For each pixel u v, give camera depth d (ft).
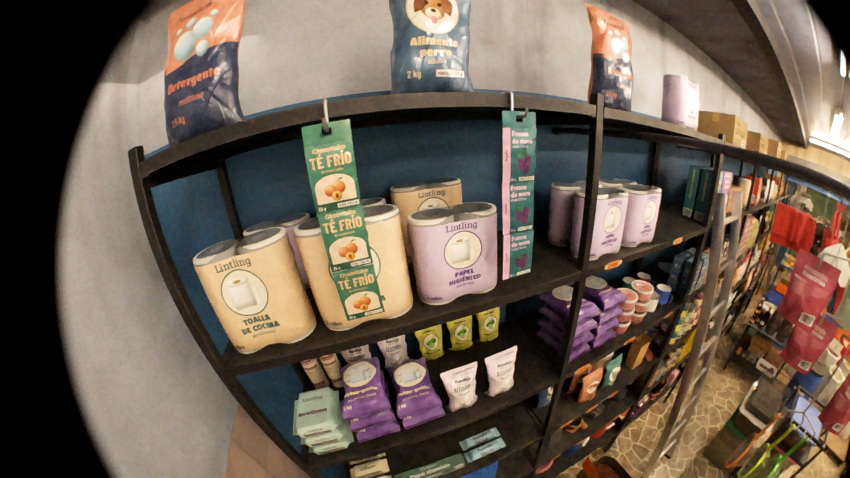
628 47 1.745
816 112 3.383
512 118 1.422
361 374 2.430
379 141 2.427
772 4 1.040
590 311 2.940
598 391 4.329
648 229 2.816
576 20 2.598
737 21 1.996
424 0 1.113
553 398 3.272
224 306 1.278
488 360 2.678
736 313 9.808
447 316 1.931
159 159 0.742
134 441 0.679
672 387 7.561
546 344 3.532
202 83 0.778
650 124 2.041
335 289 1.590
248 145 1.821
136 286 1.221
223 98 0.901
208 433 1.683
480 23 2.256
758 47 2.385
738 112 5.396
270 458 2.651
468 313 2.002
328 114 1.112
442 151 2.738
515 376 3.125
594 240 2.445
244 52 1.467
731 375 8.189
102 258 0.798
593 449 5.847
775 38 1.747
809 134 6.062
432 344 3.282
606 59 1.734
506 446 3.580
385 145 2.469
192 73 0.725
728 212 4.403
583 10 2.558
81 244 0.535
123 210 1.069
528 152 1.544
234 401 2.415
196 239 1.904
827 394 4.044
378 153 2.473
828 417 0.728
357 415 2.121
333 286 1.577
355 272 1.402
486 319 3.492
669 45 3.338
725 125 3.510
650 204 2.661
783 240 4.322
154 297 1.463
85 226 0.577
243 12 0.758
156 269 1.547
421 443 3.647
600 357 3.313
